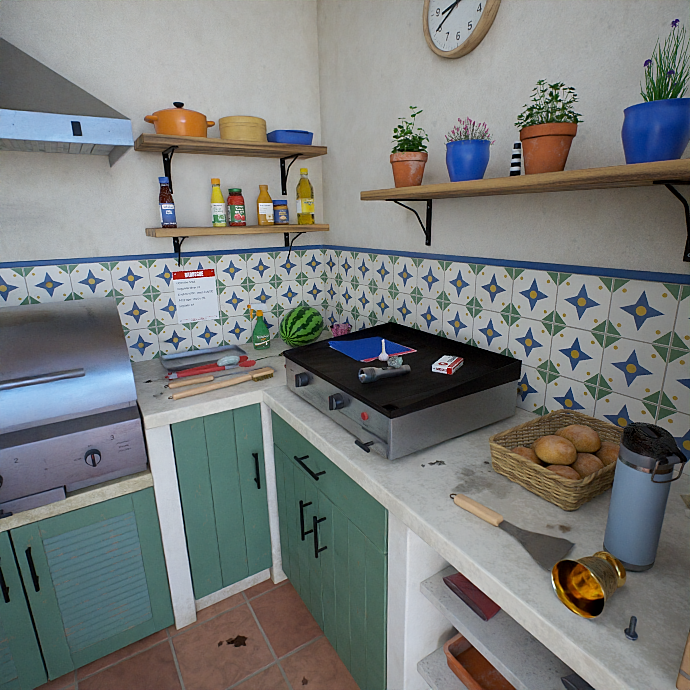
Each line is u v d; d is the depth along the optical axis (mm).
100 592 1533
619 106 1075
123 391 1427
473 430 1310
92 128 1227
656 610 709
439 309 1698
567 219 1229
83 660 1549
